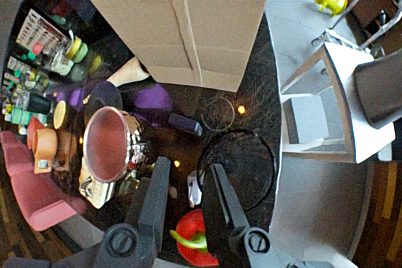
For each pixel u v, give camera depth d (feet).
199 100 0.672
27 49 0.621
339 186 2.282
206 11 0.246
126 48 0.815
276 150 0.585
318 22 3.241
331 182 2.362
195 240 0.388
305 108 1.840
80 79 0.850
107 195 0.562
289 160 2.680
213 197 0.178
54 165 0.750
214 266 0.505
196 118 0.658
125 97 0.733
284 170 2.658
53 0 0.335
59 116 0.789
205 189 0.230
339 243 1.820
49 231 2.345
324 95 2.794
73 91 0.842
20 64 0.773
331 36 2.208
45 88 1.005
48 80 1.020
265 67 0.663
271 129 0.605
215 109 0.654
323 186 2.395
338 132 2.557
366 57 0.671
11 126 1.410
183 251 0.364
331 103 2.723
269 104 0.627
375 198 1.401
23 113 0.873
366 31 2.487
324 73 2.776
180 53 0.431
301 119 1.821
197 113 0.661
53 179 0.730
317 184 2.440
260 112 0.626
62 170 0.725
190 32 0.322
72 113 0.797
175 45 0.389
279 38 3.256
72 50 0.721
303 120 1.814
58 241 2.270
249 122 0.624
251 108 0.634
